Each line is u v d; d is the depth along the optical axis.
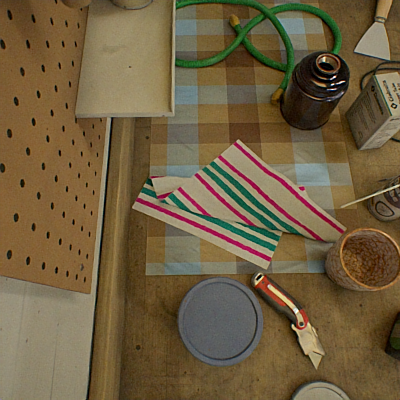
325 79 0.554
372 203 0.590
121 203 0.535
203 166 0.632
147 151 0.645
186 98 0.686
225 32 0.747
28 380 0.284
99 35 0.372
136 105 0.340
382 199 0.559
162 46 0.367
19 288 0.272
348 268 0.558
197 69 0.712
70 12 0.331
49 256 0.276
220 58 0.703
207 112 0.674
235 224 0.592
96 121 0.411
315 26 0.753
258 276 0.563
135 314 0.542
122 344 0.526
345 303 0.548
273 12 0.755
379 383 0.507
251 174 0.622
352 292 0.554
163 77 0.352
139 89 0.347
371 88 0.574
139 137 0.656
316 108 0.590
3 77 0.214
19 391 0.270
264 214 0.591
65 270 0.309
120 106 0.340
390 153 0.643
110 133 0.566
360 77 0.706
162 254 0.574
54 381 0.335
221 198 0.606
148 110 0.338
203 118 0.669
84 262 0.360
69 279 0.318
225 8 0.772
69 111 0.324
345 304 0.547
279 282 0.559
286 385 0.507
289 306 0.526
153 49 0.365
